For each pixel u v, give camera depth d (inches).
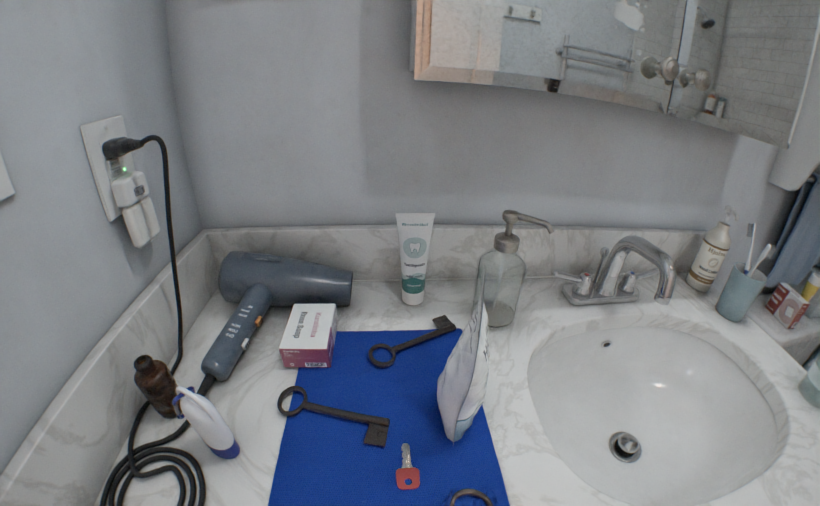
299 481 10.63
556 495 10.46
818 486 8.14
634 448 17.22
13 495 4.84
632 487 15.35
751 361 15.95
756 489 9.03
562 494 10.47
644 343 21.49
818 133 16.43
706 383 18.99
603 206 22.29
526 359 16.83
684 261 24.79
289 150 18.45
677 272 25.22
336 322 18.16
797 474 8.98
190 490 9.37
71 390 8.29
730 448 15.07
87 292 10.22
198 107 16.32
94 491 8.08
